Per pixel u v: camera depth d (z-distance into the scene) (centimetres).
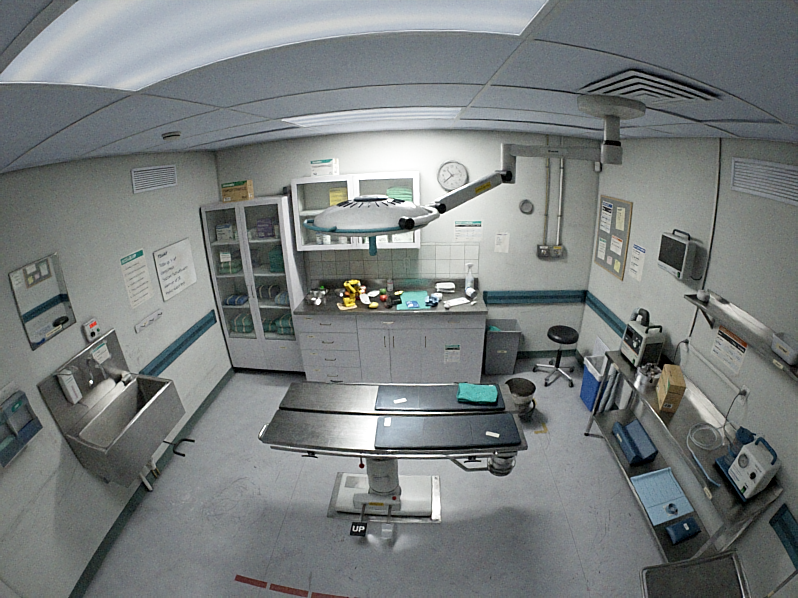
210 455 250.6
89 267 170.6
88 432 144.8
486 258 354.3
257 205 302.9
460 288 362.1
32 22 18.8
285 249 316.9
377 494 207.7
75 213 153.9
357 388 217.5
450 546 181.3
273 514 202.7
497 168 321.0
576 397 315.3
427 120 251.2
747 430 105.9
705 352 166.1
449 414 192.6
